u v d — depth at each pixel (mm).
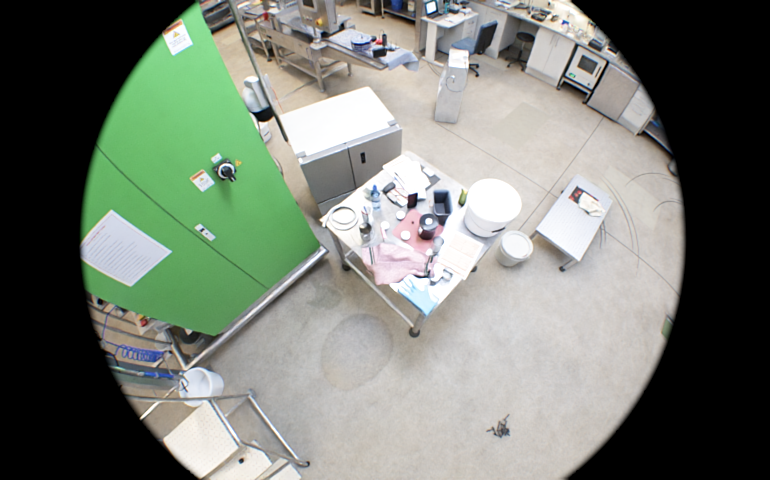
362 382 2211
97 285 1056
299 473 1722
